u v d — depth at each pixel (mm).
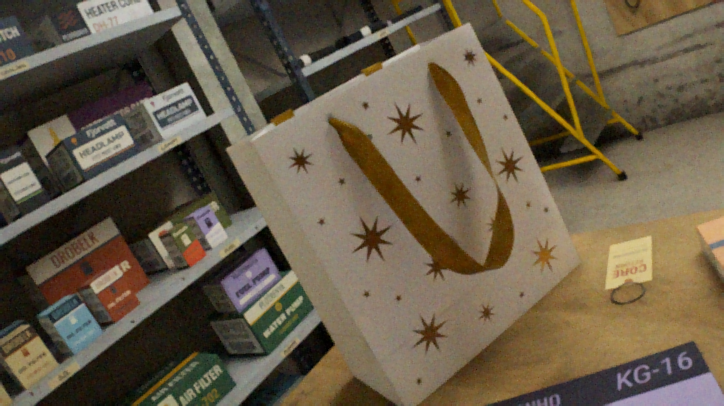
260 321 1783
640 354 426
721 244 451
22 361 1271
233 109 1829
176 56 2170
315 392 618
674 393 368
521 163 567
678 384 373
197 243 1680
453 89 526
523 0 2752
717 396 346
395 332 502
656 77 3179
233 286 1772
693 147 2823
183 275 1592
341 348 597
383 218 501
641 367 408
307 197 472
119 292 1484
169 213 2013
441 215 526
